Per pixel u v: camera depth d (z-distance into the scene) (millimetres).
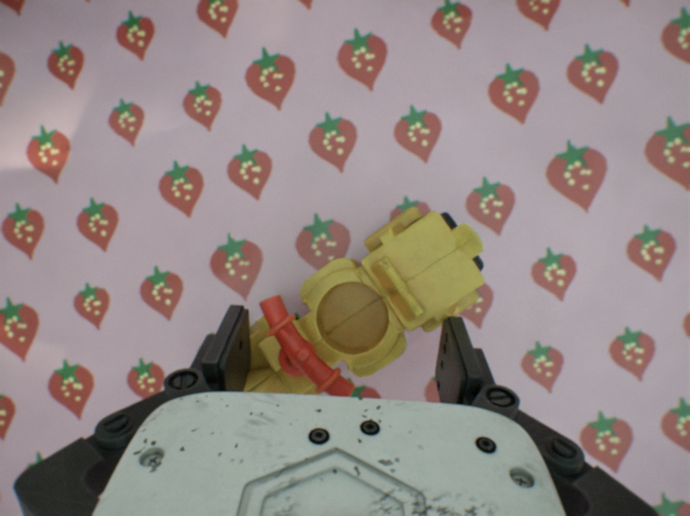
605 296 230
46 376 258
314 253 243
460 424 117
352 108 241
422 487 100
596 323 230
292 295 244
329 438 110
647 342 228
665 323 227
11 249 259
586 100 230
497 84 234
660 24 226
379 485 99
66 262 256
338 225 242
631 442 229
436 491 99
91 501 118
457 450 109
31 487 121
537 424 145
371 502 97
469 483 102
